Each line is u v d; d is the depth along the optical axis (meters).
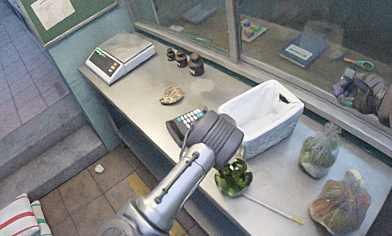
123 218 0.378
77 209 1.742
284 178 0.609
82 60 1.575
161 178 1.456
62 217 1.732
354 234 0.396
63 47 1.481
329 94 0.626
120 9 1.541
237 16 0.839
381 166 0.461
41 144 2.085
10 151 2.070
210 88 1.001
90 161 1.998
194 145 0.400
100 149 1.989
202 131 0.395
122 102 1.155
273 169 0.645
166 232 0.368
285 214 0.530
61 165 1.938
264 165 0.669
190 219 1.380
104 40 1.584
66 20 1.404
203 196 1.261
